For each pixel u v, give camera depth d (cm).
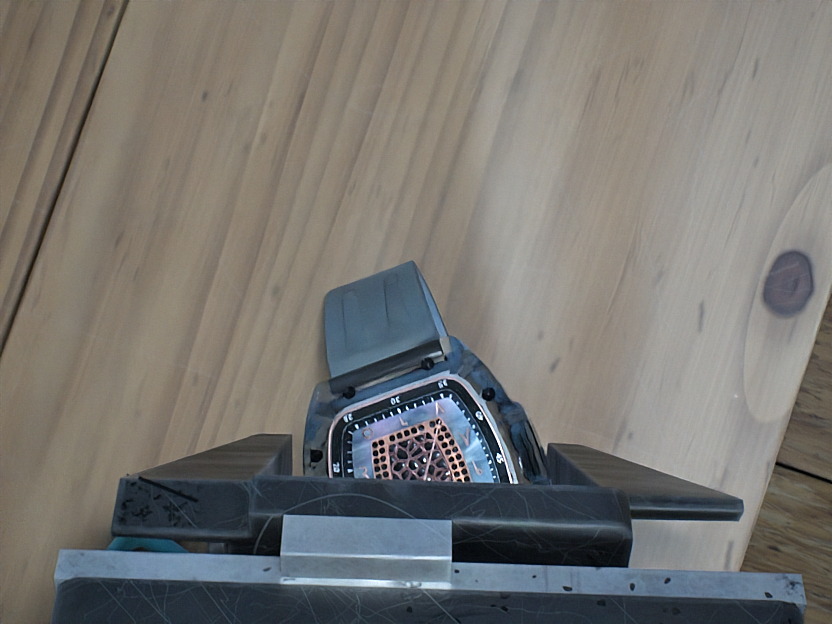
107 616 23.0
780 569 114.2
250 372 39.1
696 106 38.1
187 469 26.4
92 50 40.6
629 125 38.3
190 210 39.7
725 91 38.1
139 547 39.0
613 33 38.6
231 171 39.7
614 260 38.0
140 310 39.7
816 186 37.5
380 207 39.0
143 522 24.2
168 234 39.8
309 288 39.1
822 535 114.0
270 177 39.5
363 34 39.6
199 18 40.3
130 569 23.7
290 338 39.0
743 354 37.3
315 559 23.4
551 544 24.1
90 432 39.5
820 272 37.3
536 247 38.3
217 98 40.0
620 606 23.4
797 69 37.9
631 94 38.4
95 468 39.4
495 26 39.1
